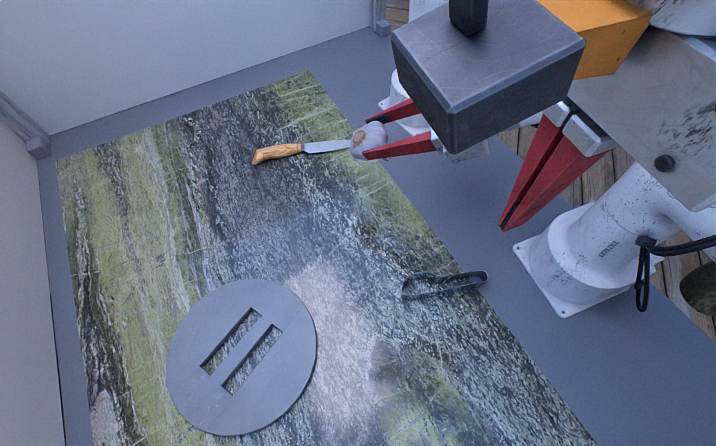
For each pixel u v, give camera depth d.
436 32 0.108
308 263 0.562
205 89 0.787
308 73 0.807
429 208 0.612
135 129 0.726
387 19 2.264
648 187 0.345
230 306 0.514
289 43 0.829
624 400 0.455
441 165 0.661
